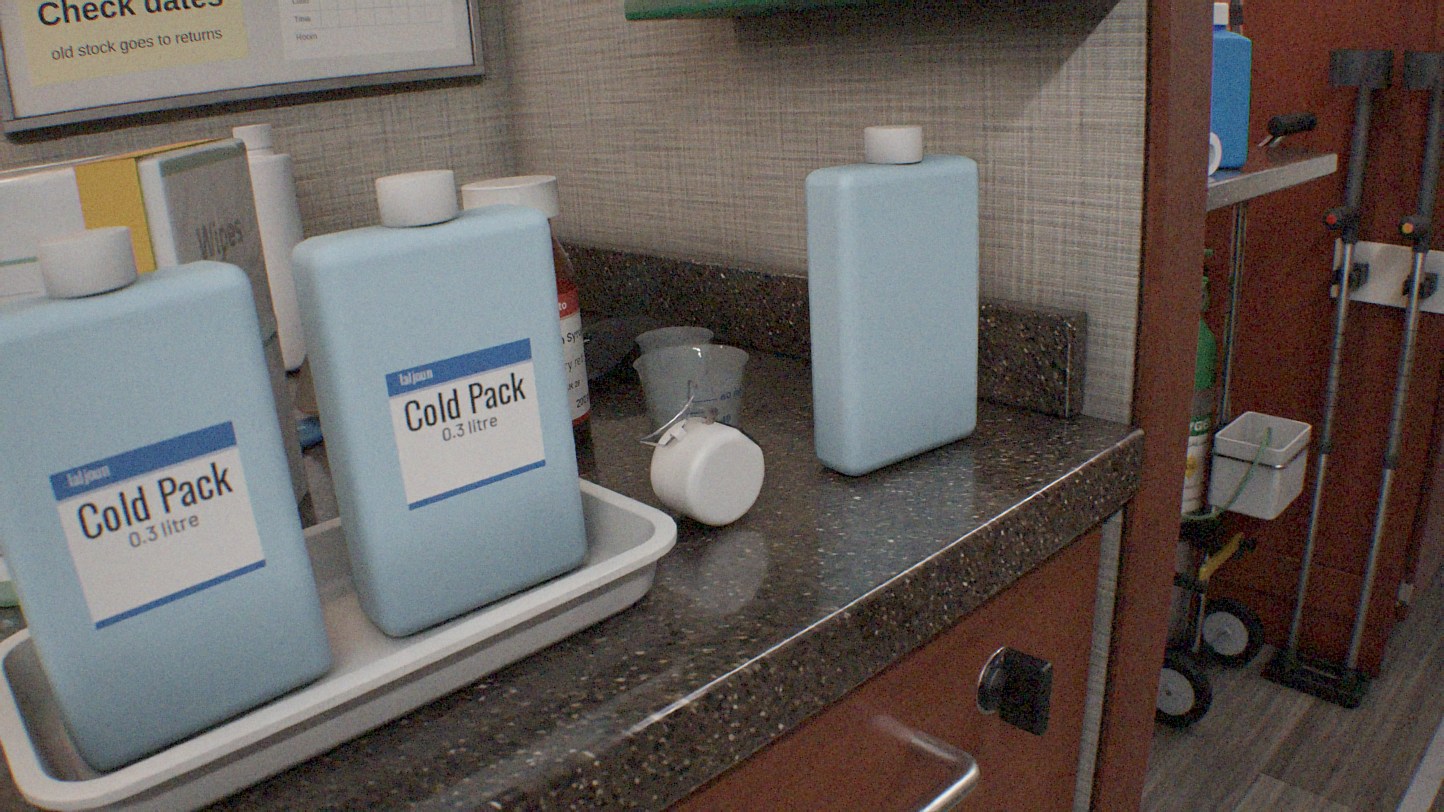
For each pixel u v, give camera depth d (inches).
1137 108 19.25
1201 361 61.70
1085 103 20.03
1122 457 20.36
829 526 17.46
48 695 12.83
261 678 12.56
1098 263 20.85
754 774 15.33
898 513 17.77
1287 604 71.73
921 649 17.83
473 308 13.80
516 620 13.07
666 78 28.98
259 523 12.21
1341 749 61.16
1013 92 21.16
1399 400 59.10
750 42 26.24
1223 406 62.15
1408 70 52.48
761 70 26.24
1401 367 58.53
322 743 11.78
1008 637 20.02
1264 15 61.80
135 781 9.86
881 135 18.00
